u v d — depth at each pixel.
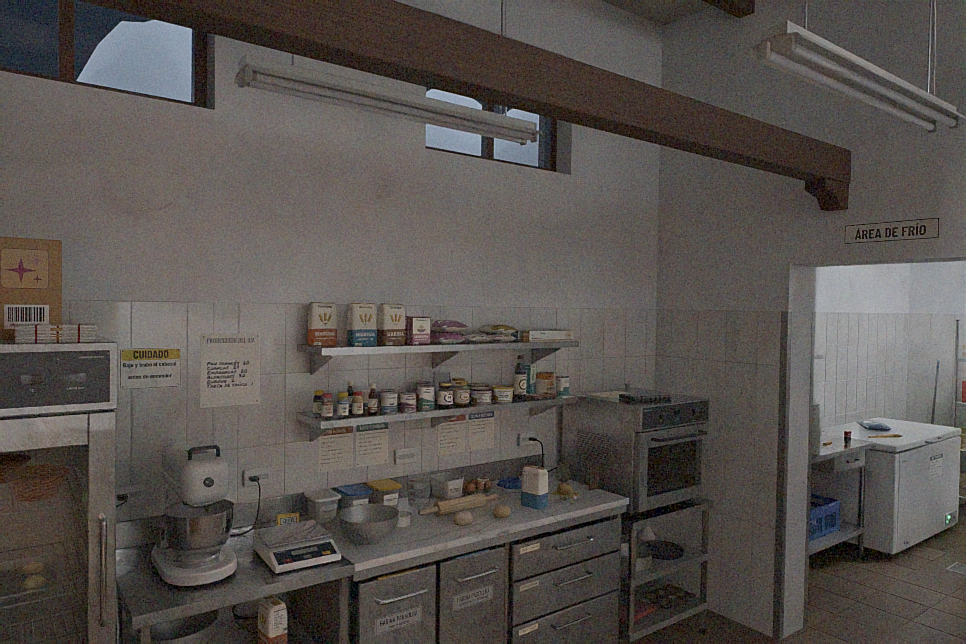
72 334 1.847
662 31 4.315
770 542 3.709
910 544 5.014
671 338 4.254
